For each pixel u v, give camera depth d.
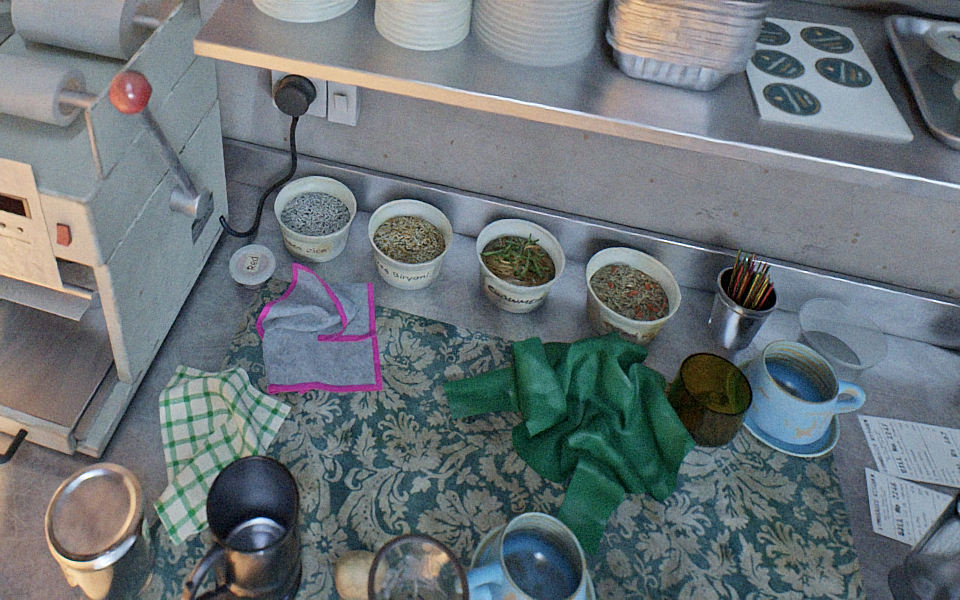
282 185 1.253
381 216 1.151
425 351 1.029
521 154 1.100
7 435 0.933
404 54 0.783
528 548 0.820
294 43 0.797
